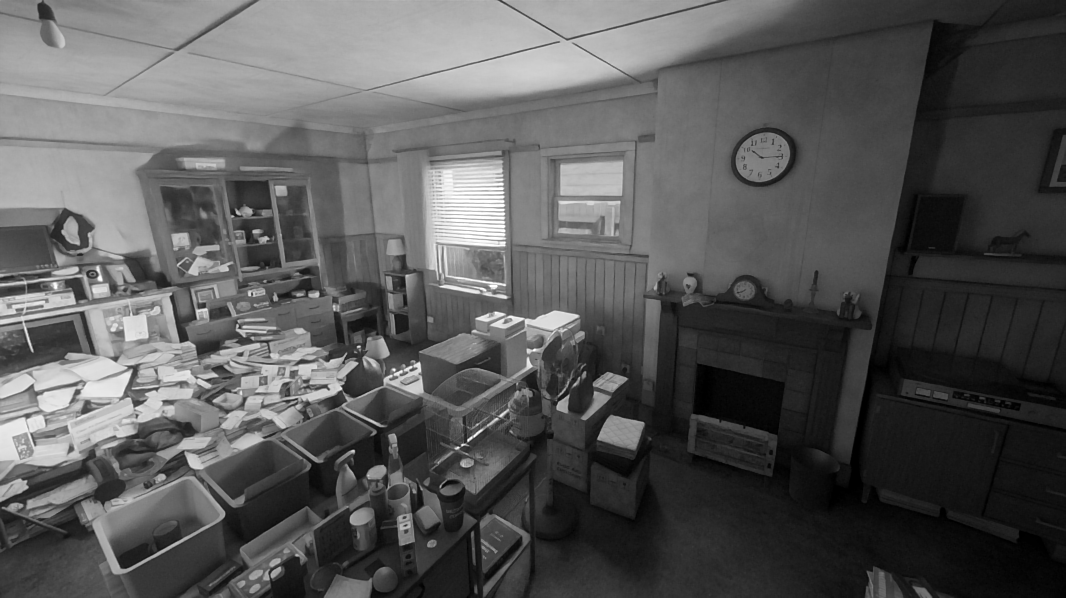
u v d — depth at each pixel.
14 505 2.340
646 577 2.045
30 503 2.369
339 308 4.871
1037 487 2.039
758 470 2.692
